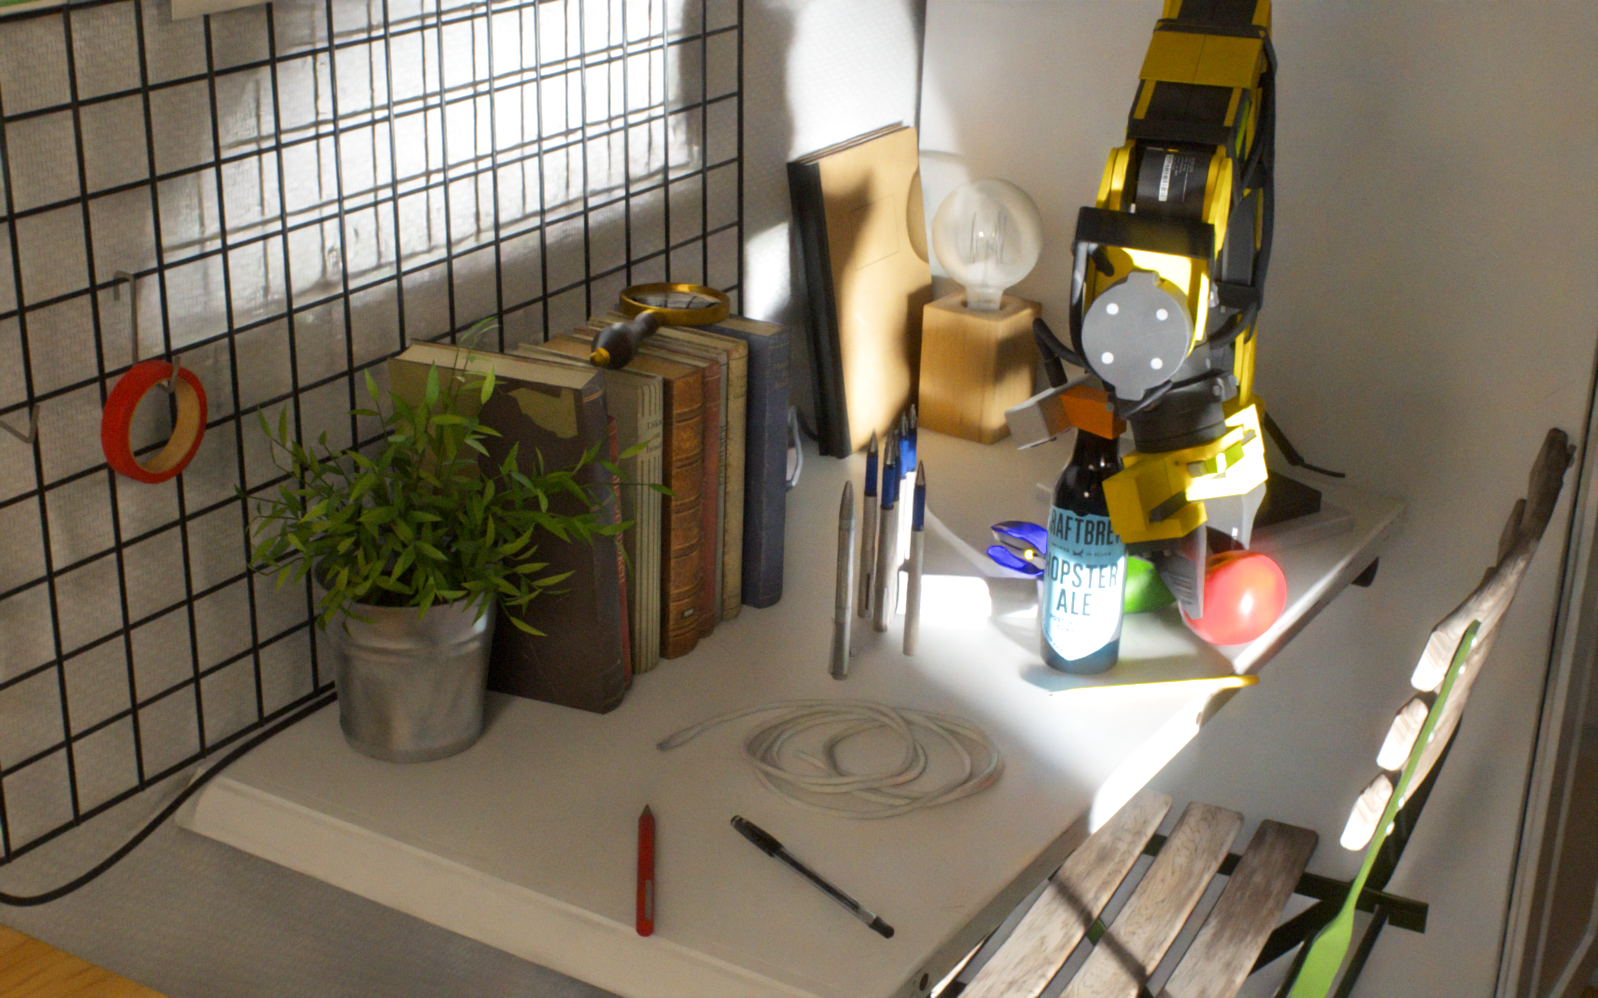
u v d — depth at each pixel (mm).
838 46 1987
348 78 1480
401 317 1534
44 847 1400
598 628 1535
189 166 1381
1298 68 1923
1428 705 1464
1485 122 1859
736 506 1682
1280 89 1936
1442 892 2076
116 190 1311
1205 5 1596
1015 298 2088
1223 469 1449
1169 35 1559
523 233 1633
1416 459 1970
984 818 1459
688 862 1398
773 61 1905
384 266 1549
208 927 1543
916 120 2134
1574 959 2336
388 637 1451
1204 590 1465
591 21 1684
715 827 1437
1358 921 2127
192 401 1367
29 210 1263
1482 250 1890
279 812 1445
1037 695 1618
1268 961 1971
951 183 2117
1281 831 1941
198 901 1529
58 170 1297
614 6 1704
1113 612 1636
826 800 1473
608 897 1359
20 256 1288
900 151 2071
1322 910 1935
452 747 1501
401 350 1542
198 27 1363
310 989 1650
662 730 1551
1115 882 1875
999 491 1965
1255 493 1515
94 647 1362
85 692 1401
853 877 1389
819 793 1481
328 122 1474
